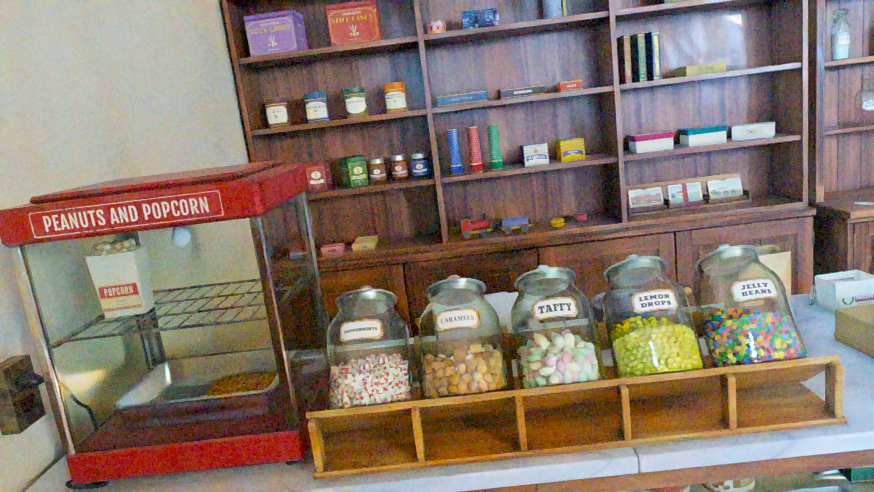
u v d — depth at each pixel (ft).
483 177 8.487
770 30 8.778
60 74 4.561
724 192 8.994
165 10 6.466
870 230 8.003
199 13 7.389
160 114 6.079
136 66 5.712
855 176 9.180
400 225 9.413
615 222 8.650
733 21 8.758
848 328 4.141
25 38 4.220
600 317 4.668
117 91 5.329
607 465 3.229
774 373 3.375
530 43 8.846
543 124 9.080
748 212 8.512
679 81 8.198
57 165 4.404
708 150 8.382
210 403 3.658
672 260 8.515
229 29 8.079
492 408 3.533
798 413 3.359
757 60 8.864
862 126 8.453
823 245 8.580
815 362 3.274
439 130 9.112
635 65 8.491
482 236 8.822
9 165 3.927
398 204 9.346
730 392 3.243
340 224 9.419
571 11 8.751
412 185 8.519
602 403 3.684
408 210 9.364
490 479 3.252
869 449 3.285
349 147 9.176
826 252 8.528
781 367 3.278
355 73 8.955
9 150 3.943
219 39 7.962
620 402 3.293
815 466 3.309
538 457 3.324
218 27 7.977
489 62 8.906
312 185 8.738
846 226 8.019
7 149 3.926
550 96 8.254
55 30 4.563
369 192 9.313
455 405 3.379
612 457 3.240
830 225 8.363
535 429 3.531
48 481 3.707
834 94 8.939
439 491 3.270
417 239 9.183
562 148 8.565
